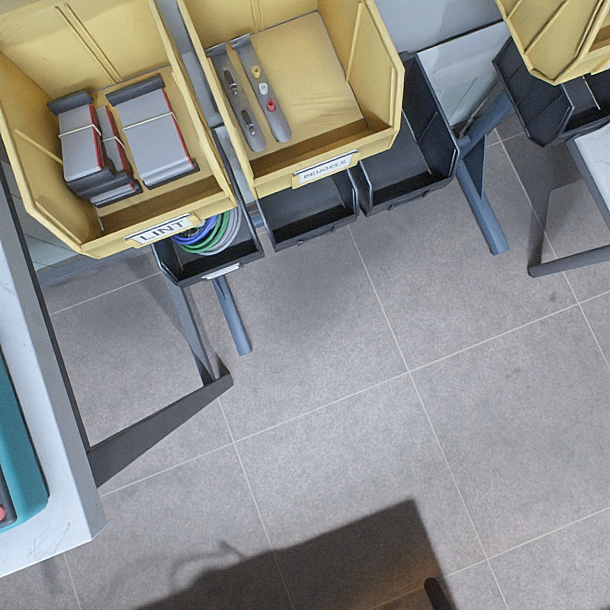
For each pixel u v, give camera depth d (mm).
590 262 899
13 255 362
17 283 352
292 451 1096
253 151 375
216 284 1053
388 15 464
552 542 1062
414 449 1093
